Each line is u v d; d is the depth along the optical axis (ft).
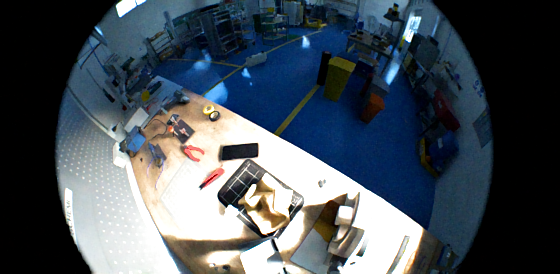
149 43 10.324
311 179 1.604
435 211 2.692
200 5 12.062
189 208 1.483
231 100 6.623
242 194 1.560
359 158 4.722
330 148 5.005
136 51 9.137
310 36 11.954
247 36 12.955
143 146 2.064
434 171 3.540
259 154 1.803
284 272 0.947
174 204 1.503
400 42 13.951
